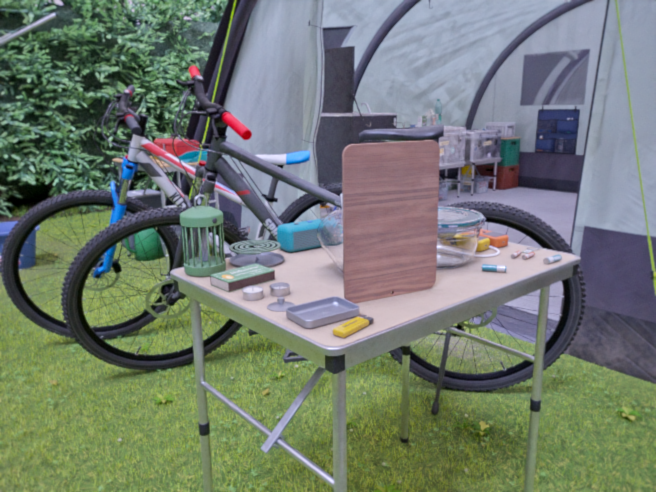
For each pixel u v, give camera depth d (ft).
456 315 3.275
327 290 3.489
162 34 20.549
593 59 20.257
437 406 6.287
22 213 18.414
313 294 3.419
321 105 11.408
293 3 11.857
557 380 7.069
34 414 6.468
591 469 5.366
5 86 18.004
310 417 6.299
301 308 3.109
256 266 3.785
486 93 23.790
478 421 6.179
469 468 5.392
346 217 3.105
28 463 5.569
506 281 3.617
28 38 17.905
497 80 23.296
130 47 20.497
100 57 19.846
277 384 7.054
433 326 3.148
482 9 18.955
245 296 3.326
